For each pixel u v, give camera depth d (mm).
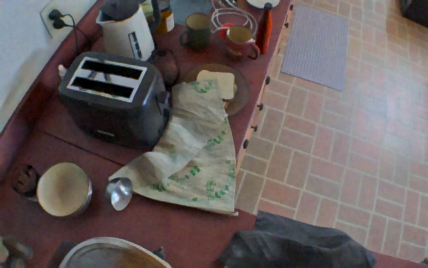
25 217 808
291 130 1969
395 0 2640
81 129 905
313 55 2245
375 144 1920
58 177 826
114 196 828
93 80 786
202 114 922
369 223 1687
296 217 1722
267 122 1996
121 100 753
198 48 1064
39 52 884
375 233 1658
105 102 750
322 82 2132
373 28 2419
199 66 1011
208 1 1176
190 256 770
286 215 1729
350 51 2282
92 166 881
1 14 676
